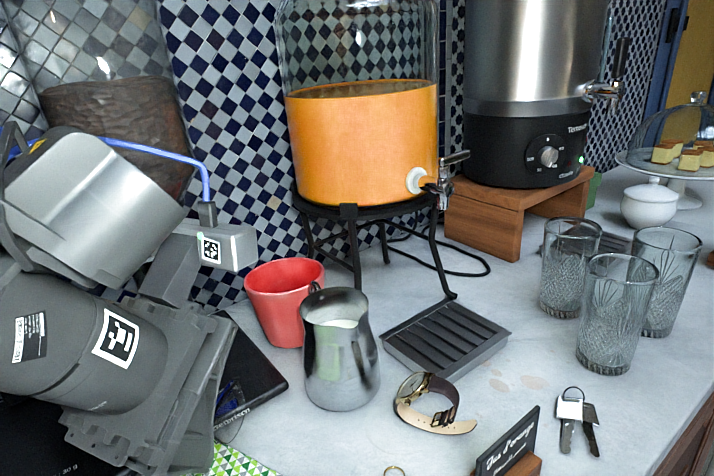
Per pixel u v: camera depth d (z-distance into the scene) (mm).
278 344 579
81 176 191
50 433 460
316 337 447
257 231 689
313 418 473
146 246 212
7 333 178
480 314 621
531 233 847
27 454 438
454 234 836
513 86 659
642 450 407
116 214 196
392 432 448
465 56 729
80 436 257
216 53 571
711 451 1011
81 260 190
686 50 1512
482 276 715
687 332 551
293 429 462
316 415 476
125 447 244
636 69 1312
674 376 486
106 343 220
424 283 709
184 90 561
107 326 223
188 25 541
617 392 472
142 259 216
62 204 189
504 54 649
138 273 537
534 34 619
